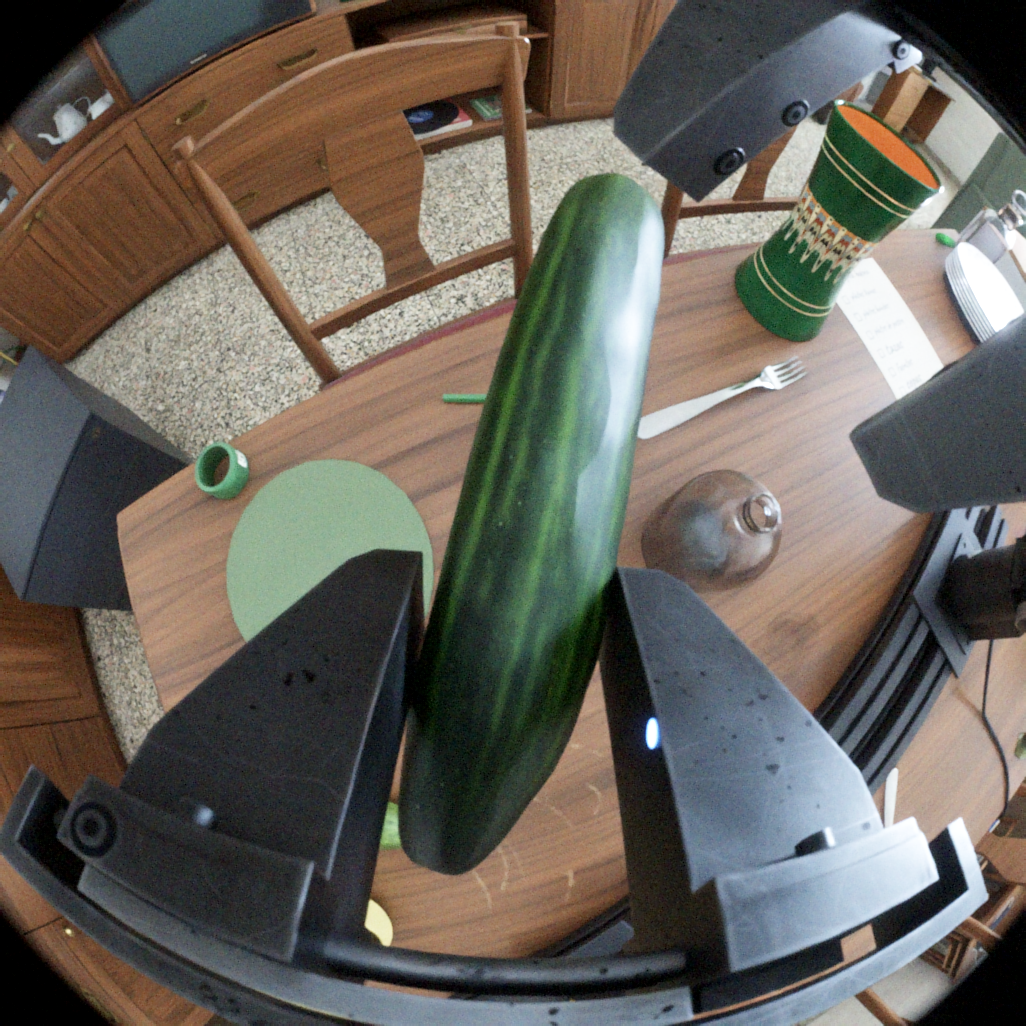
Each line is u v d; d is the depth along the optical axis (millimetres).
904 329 419
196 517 383
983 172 671
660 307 416
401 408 398
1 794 411
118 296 1177
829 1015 656
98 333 1298
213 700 60
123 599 913
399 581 92
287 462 391
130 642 1094
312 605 83
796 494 382
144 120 633
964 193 852
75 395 636
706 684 73
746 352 408
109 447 713
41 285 849
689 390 400
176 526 382
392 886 321
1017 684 330
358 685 68
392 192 477
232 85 718
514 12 871
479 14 869
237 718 58
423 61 313
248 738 55
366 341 1250
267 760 53
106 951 389
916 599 315
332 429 396
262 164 353
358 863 52
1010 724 320
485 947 307
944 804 310
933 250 457
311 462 387
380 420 397
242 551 374
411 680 96
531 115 1350
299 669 69
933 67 800
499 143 1420
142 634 362
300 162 1148
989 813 293
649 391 399
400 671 84
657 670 76
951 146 1357
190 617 366
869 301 425
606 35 970
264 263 476
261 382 1235
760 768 57
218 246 1343
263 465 391
